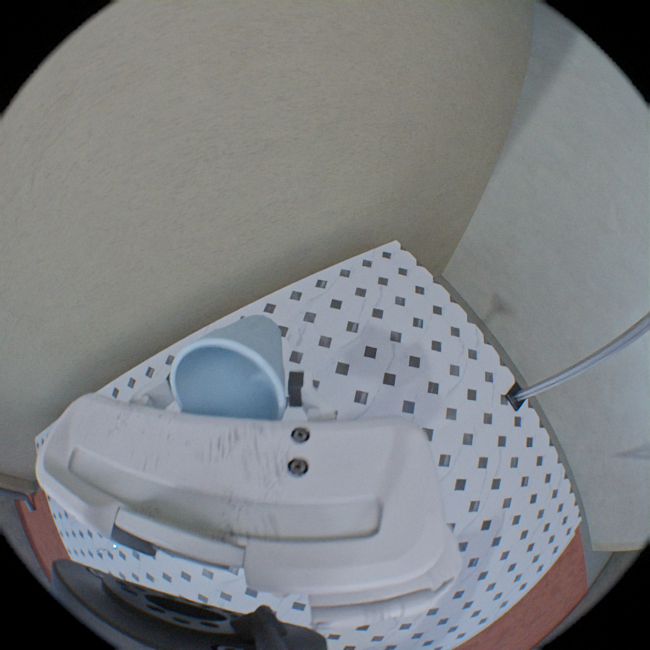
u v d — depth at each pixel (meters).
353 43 0.227
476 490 0.377
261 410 0.143
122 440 0.069
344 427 0.094
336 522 0.059
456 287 1.515
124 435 0.071
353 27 0.187
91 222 0.268
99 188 0.236
